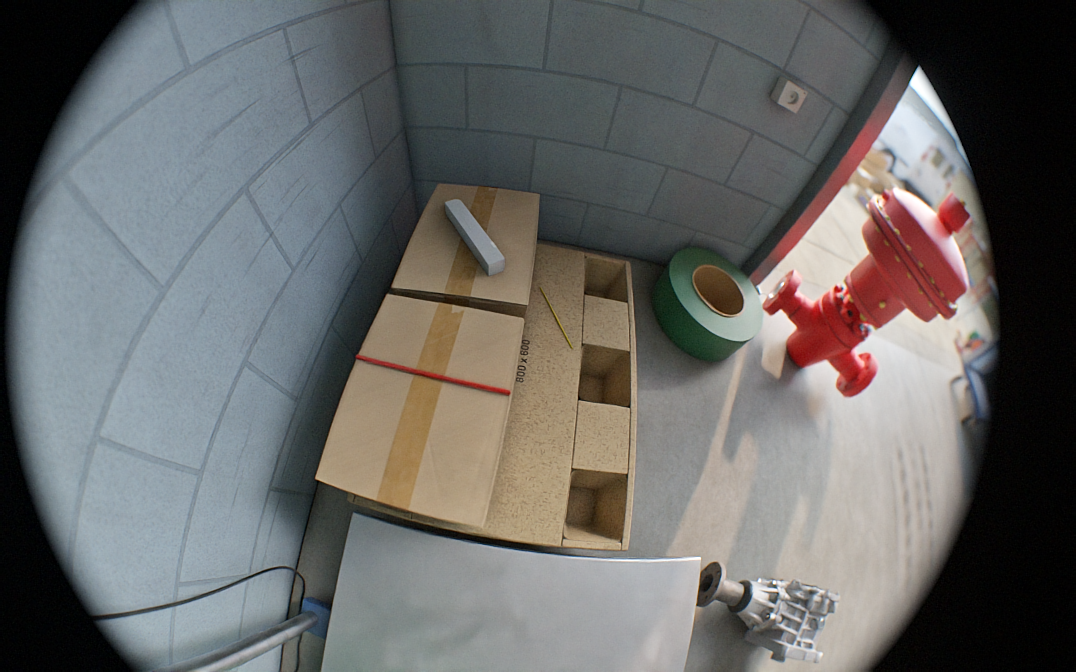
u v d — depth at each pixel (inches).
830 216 64.18
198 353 13.24
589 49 22.27
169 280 10.62
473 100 29.02
